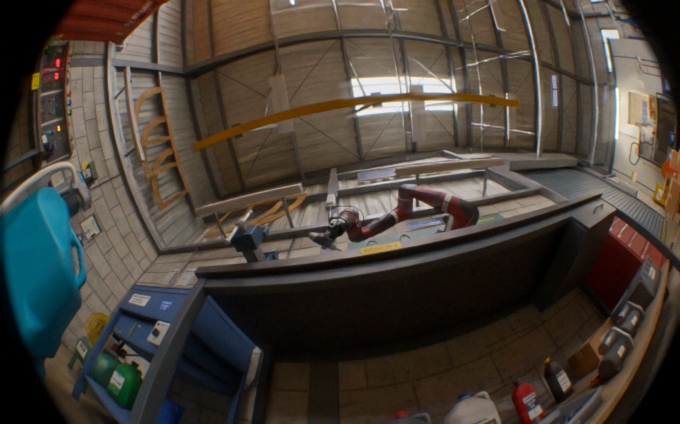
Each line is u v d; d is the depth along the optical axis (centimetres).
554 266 58.4
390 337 80.2
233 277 56.7
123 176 152.7
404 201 115.5
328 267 56.2
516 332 70.8
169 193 269.5
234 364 66.9
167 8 128.8
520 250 60.0
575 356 29.7
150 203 220.8
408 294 64.6
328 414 59.5
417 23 357.7
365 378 75.5
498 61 382.3
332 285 53.0
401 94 170.3
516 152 484.2
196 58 294.5
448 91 471.9
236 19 273.6
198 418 46.0
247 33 305.1
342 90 429.6
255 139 442.2
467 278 63.7
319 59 381.9
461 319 79.5
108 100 94.8
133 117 129.2
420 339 82.1
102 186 114.6
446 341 83.6
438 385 63.3
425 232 173.9
